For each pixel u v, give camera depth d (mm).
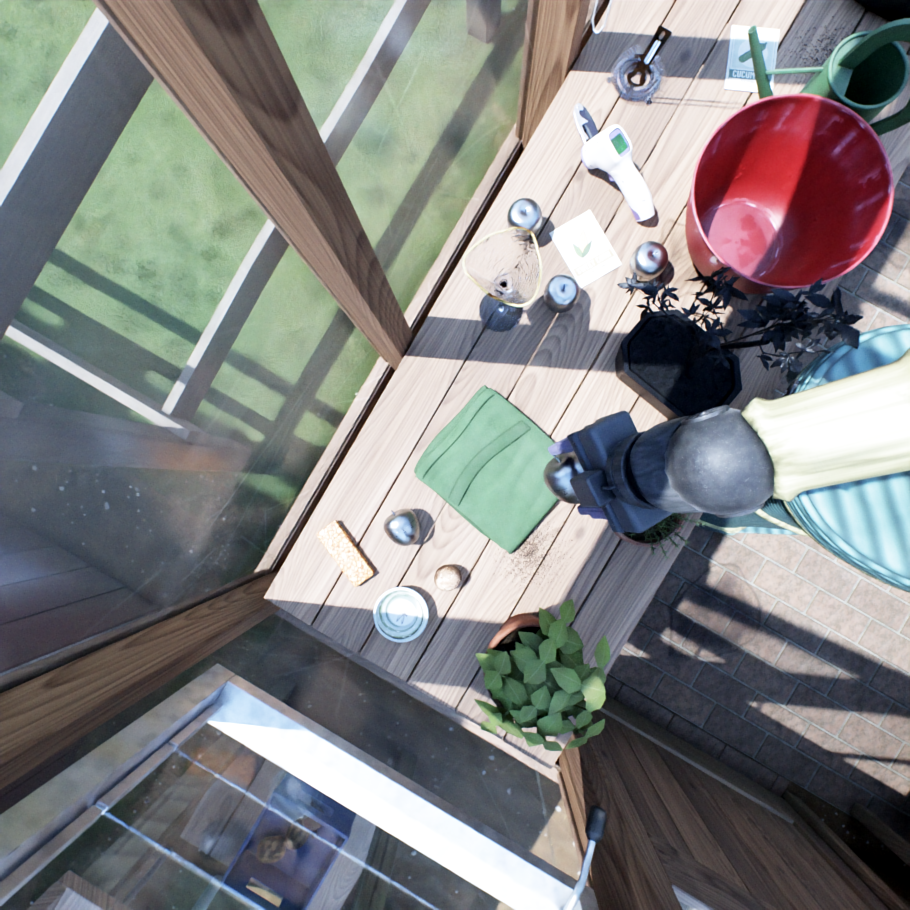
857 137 672
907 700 1570
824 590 1583
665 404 745
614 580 812
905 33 600
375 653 823
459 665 819
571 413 816
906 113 694
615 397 814
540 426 818
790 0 810
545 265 819
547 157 820
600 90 819
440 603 820
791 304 474
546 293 770
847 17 807
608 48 819
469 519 816
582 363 816
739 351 809
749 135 714
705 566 1593
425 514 822
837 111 664
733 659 1588
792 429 277
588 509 526
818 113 676
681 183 813
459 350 822
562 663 607
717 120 812
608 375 815
